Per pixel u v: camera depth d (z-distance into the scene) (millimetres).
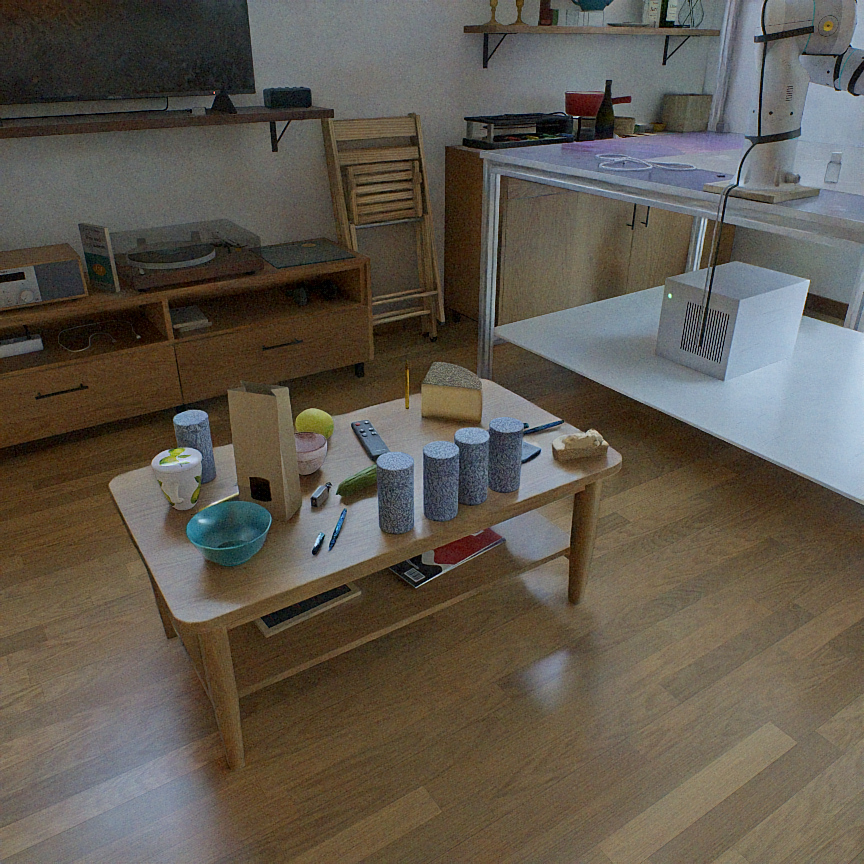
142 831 1321
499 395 1954
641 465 2467
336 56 2933
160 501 1505
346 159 3018
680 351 2607
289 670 1454
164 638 1751
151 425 2715
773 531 2136
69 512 2216
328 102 2988
